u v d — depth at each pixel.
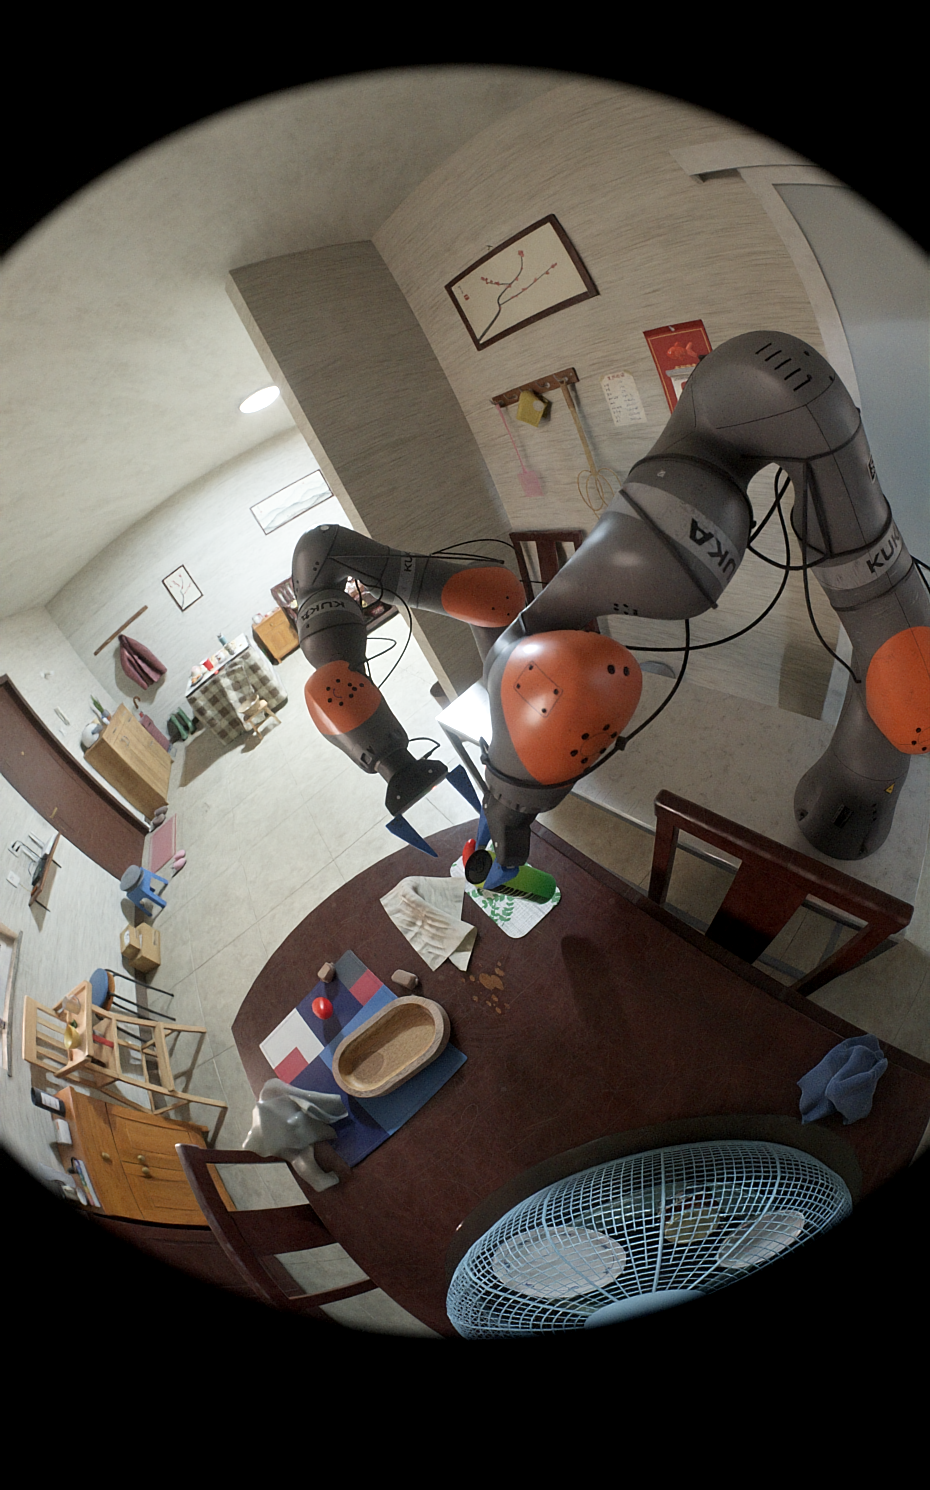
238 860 2.177
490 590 0.871
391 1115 0.387
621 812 0.776
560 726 0.321
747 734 0.763
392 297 1.095
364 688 0.634
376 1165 0.305
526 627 0.408
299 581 0.809
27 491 1.006
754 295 0.402
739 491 0.254
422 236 0.777
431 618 1.800
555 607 0.395
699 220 0.289
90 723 2.864
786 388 0.171
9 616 2.046
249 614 4.655
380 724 0.609
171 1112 0.788
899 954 0.520
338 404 1.219
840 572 0.276
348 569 0.807
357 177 0.386
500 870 0.446
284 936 1.611
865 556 0.240
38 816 1.563
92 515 2.145
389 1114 0.389
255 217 0.419
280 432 4.003
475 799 0.593
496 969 0.567
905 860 0.368
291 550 4.701
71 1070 0.428
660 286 0.560
